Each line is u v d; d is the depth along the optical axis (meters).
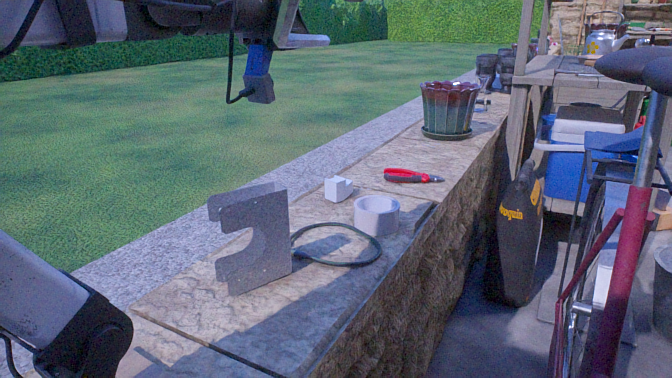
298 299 0.672
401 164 1.272
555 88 4.113
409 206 0.995
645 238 0.669
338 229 0.890
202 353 0.566
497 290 1.571
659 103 0.603
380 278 0.736
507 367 1.318
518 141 1.765
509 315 1.546
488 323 1.507
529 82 1.658
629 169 0.880
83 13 0.329
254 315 0.638
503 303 1.590
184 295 0.686
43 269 0.348
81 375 0.374
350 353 0.696
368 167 1.251
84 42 0.336
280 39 0.270
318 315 0.635
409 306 0.992
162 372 0.511
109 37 0.350
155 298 0.679
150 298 0.681
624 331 1.437
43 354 0.350
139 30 0.367
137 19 0.363
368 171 1.218
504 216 1.478
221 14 0.442
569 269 1.818
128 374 0.508
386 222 0.854
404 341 1.019
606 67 0.640
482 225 1.840
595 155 1.730
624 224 0.635
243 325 0.618
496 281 1.561
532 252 1.481
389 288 0.763
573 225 1.018
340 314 0.637
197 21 0.406
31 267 0.340
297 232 0.858
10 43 0.293
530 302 1.612
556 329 0.932
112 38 0.353
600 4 5.894
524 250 1.478
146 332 0.606
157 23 0.374
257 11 0.481
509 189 1.554
